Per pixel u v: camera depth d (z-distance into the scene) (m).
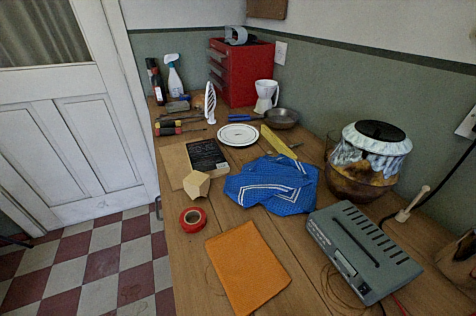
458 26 0.372
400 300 0.346
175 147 0.716
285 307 0.339
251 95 0.988
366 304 0.332
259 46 0.864
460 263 0.345
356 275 0.337
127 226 1.478
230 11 1.057
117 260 1.281
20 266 1.253
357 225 0.398
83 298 1.114
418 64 0.440
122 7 0.895
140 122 1.218
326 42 0.648
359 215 0.417
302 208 0.482
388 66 0.496
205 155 0.641
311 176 0.575
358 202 0.492
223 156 0.636
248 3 1.008
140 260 1.280
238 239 0.431
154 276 1.203
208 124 0.864
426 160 0.466
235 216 0.486
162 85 0.969
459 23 0.370
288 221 0.474
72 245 1.362
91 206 1.451
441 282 0.368
